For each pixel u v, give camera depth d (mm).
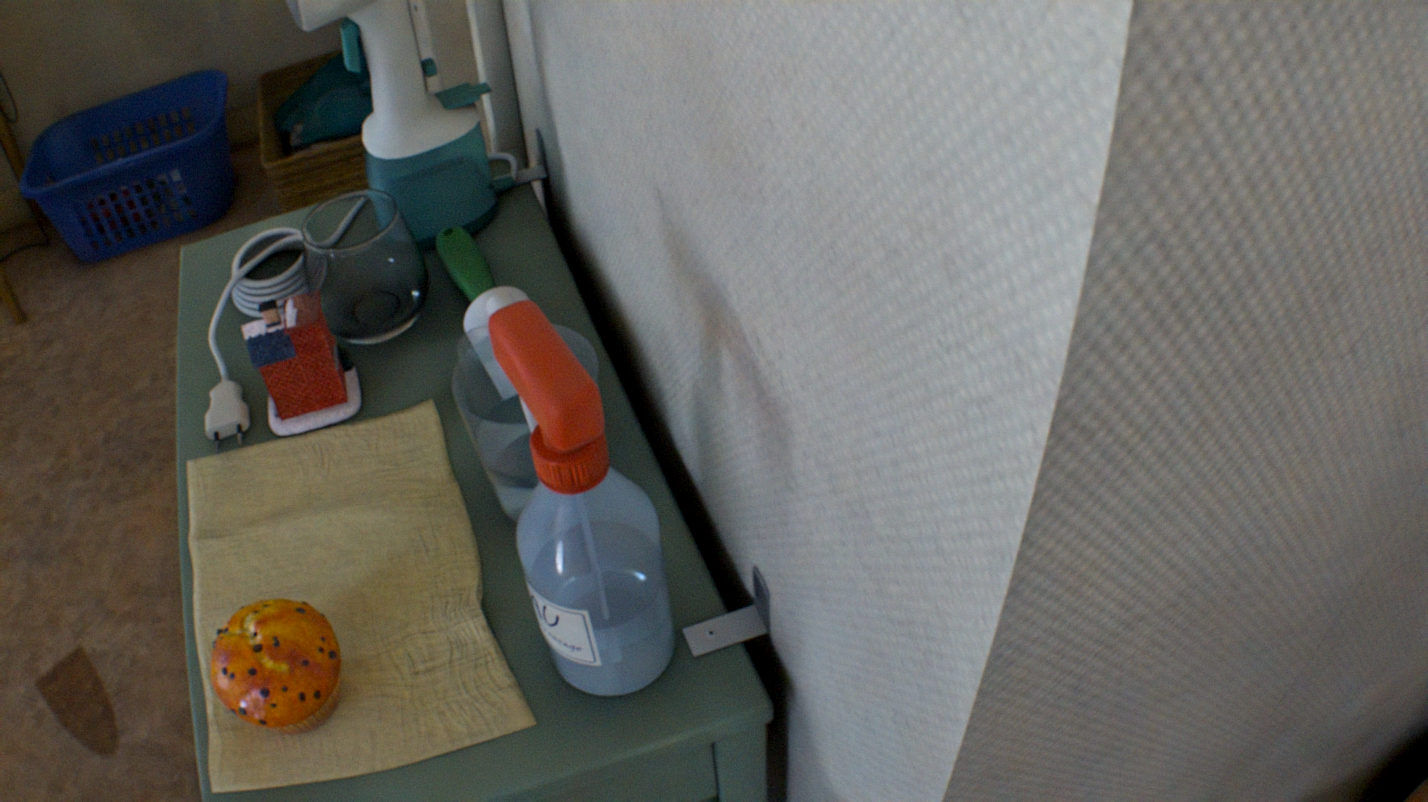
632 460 716
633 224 657
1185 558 340
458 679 599
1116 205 211
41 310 2249
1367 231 256
